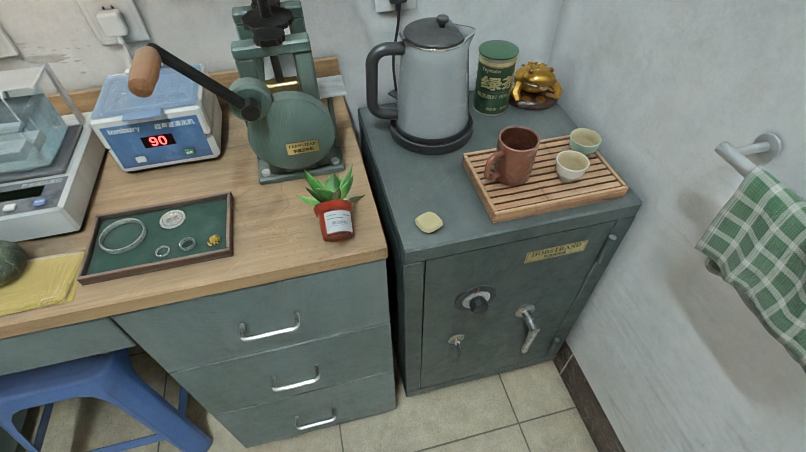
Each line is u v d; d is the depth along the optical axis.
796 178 0.557
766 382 0.654
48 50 0.788
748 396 0.690
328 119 0.673
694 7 0.651
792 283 0.513
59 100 0.836
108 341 0.673
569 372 1.276
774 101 0.565
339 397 1.057
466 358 1.145
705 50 0.647
